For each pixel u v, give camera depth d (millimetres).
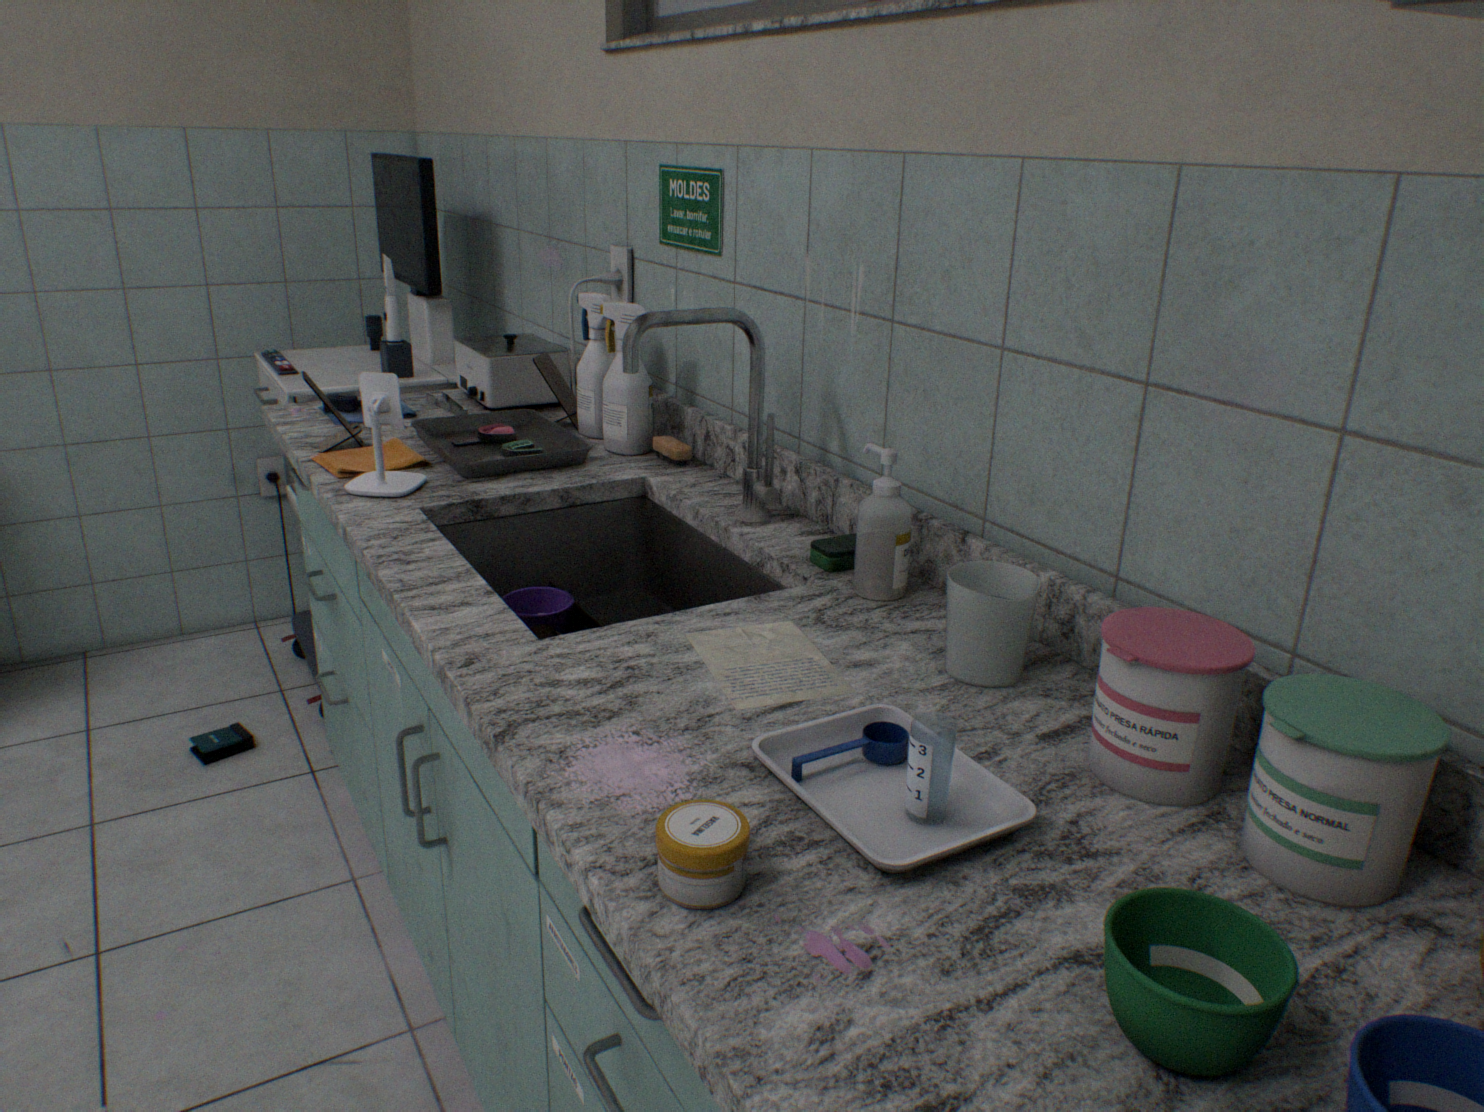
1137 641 909
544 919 1100
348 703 2051
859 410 1474
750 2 1687
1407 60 818
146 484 3073
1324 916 792
